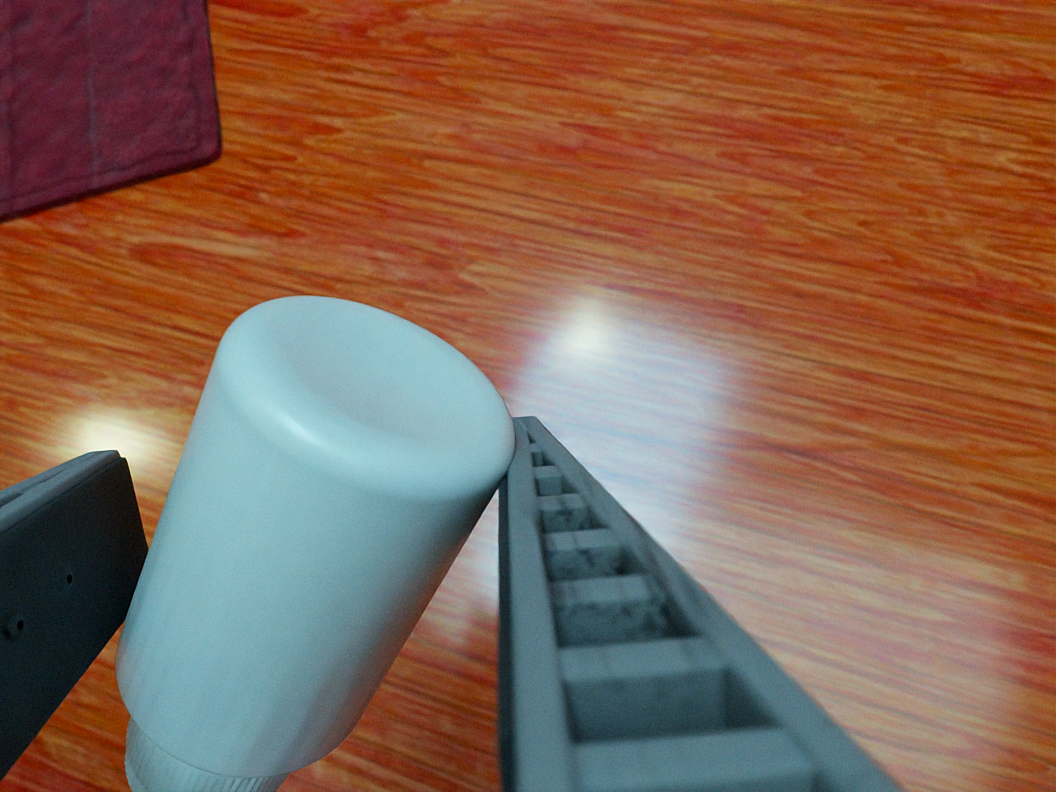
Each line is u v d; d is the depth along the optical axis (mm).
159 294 263
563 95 268
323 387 74
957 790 188
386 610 80
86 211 279
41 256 275
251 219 268
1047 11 254
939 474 212
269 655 79
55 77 296
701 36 268
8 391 259
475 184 261
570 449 228
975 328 224
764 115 255
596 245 248
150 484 242
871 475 214
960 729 192
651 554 58
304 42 291
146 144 280
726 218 245
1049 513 205
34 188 280
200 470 75
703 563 213
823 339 228
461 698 210
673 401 228
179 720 85
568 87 269
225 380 71
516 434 93
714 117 257
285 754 89
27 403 257
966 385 219
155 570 83
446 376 87
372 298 252
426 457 72
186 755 87
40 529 81
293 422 68
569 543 62
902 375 222
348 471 68
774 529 213
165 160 276
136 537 101
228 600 76
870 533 210
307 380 73
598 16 277
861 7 264
